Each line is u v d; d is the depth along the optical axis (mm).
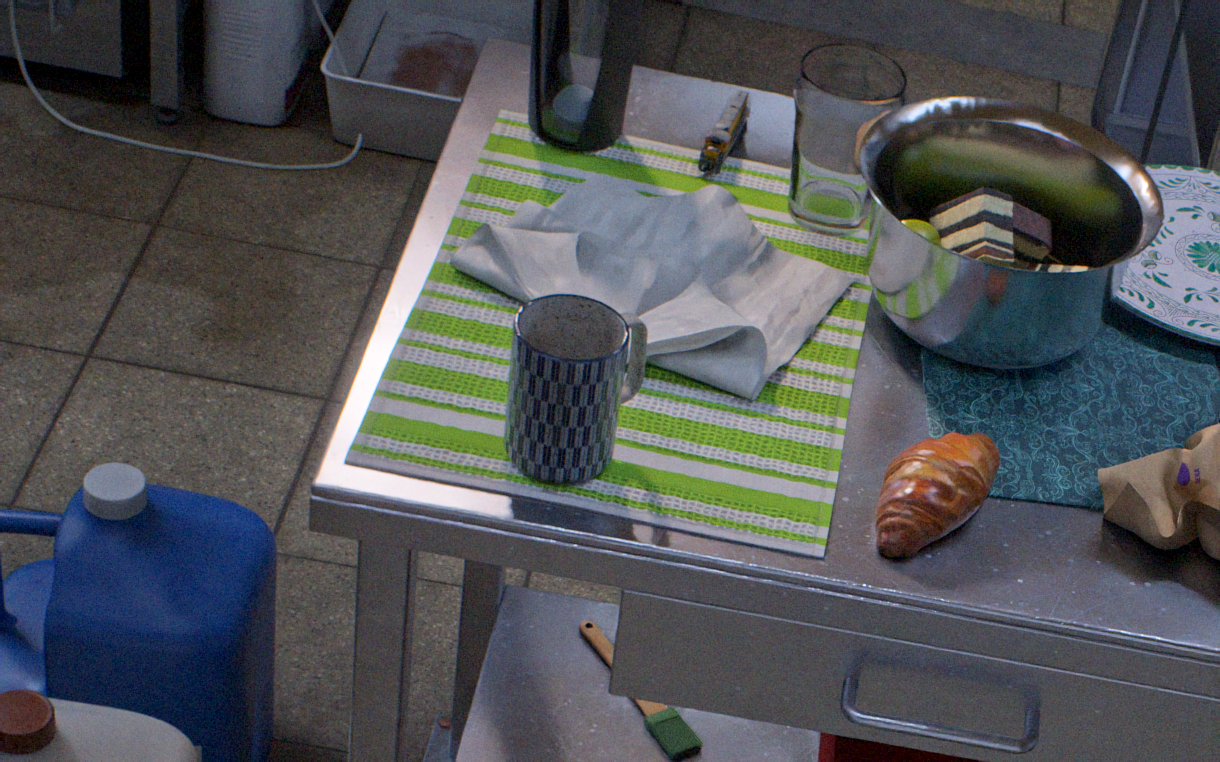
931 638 1968
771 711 2032
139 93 3696
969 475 1981
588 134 2244
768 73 4071
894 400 2102
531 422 1903
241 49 3606
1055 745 2043
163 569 2559
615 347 1923
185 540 2592
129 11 3597
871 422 2076
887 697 2016
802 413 2062
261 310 3404
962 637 1966
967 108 2196
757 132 2341
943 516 1969
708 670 2005
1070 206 2232
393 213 3613
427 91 3794
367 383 1984
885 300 2131
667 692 2023
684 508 1953
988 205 2120
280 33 3598
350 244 3543
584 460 1929
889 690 2011
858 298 2188
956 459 1980
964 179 2233
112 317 3334
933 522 1965
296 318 3407
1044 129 2206
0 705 2319
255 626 2635
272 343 3361
